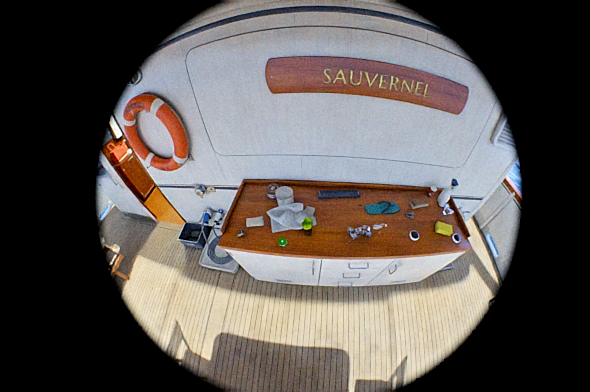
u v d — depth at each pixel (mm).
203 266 1661
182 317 1227
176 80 689
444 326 1110
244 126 939
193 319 1237
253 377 928
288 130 952
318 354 1104
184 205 1641
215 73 688
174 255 1718
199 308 1328
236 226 1014
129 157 1883
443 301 1295
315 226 1014
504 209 1418
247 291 1509
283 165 1159
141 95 660
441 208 1074
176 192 1477
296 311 1389
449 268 1527
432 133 853
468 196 1218
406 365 932
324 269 1076
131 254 1631
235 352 1076
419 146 937
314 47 605
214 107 839
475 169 990
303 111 860
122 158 1826
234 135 986
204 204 1584
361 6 437
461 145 866
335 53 619
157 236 1886
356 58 616
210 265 1644
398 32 497
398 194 1182
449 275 1483
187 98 785
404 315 1279
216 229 1940
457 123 764
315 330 1261
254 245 927
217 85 741
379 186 1208
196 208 1658
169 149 1072
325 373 977
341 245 923
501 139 715
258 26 529
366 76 670
